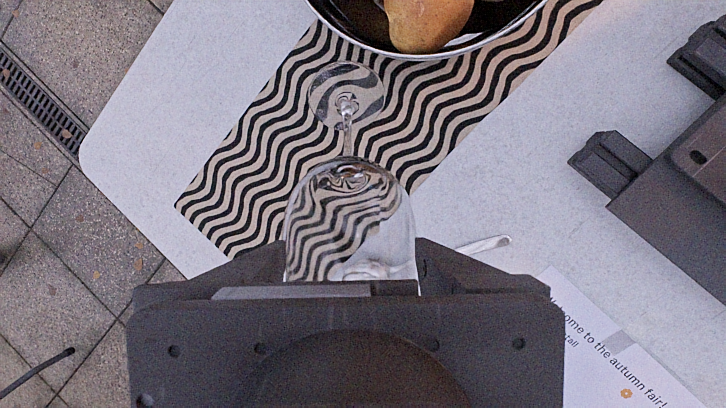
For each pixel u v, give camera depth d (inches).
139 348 3.44
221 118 17.61
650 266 14.71
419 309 3.43
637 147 12.88
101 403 60.41
